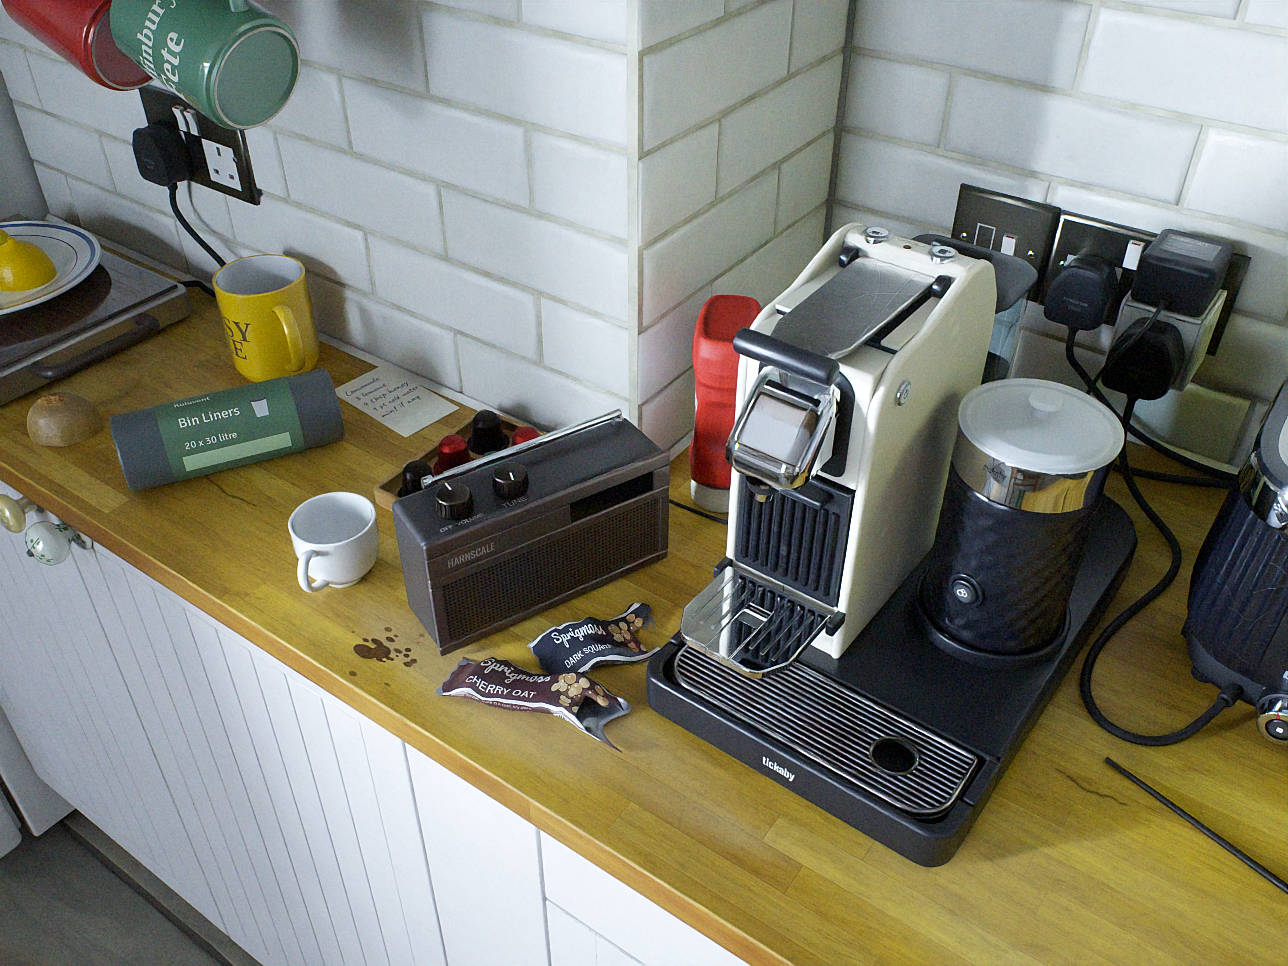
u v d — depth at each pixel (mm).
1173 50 821
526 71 797
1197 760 717
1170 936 622
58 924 1613
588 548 807
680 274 875
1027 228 946
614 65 750
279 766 993
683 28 759
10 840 1642
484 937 909
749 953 628
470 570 751
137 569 951
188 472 916
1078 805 690
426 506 751
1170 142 854
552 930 822
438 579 740
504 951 899
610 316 874
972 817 656
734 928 625
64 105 1191
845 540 679
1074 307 926
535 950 860
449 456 926
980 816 683
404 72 869
